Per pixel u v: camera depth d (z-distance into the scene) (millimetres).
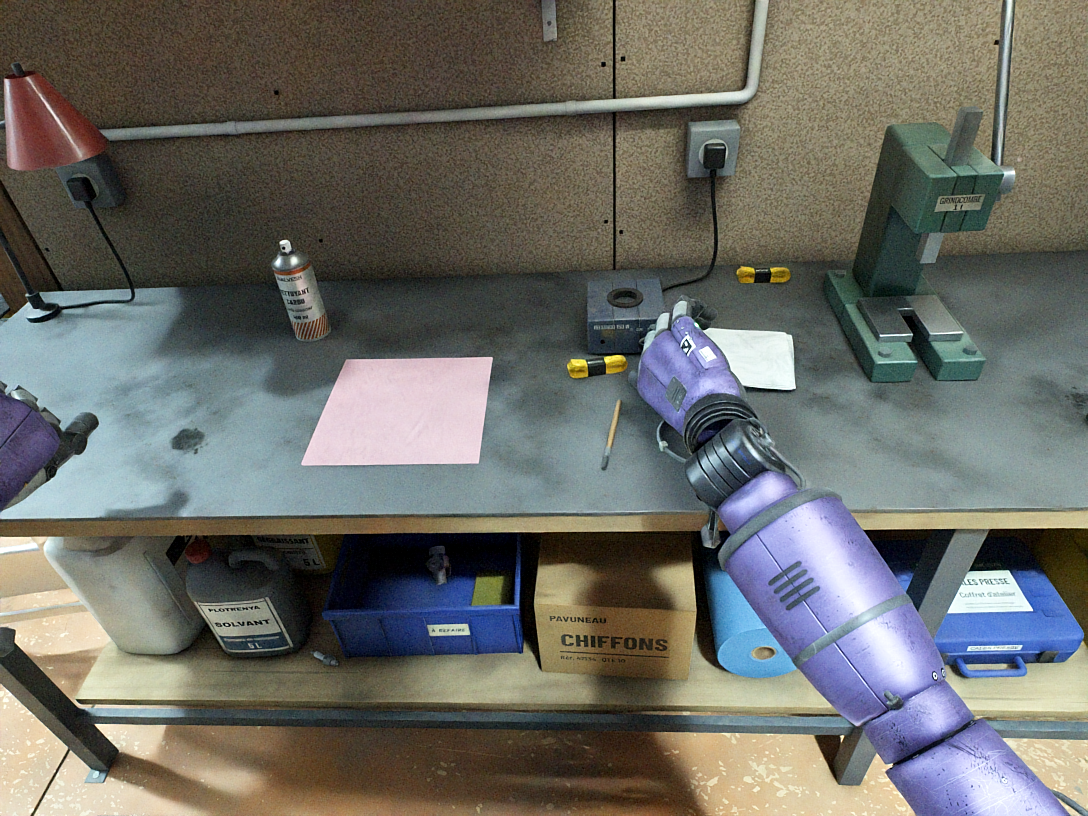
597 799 1493
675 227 1375
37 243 1470
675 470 985
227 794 1557
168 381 1244
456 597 1633
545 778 1533
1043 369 1095
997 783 567
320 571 1707
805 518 684
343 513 968
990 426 1007
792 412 1061
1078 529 1550
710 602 1460
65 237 1457
